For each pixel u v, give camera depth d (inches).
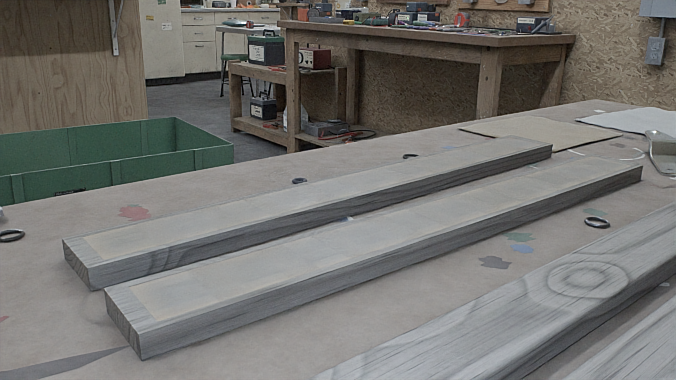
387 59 146.71
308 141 142.48
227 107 219.22
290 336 12.27
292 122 146.49
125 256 14.41
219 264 14.08
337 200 18.69
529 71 115.23
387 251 14.99
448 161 23.41
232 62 172.27
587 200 21.04
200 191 21.27
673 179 23.79
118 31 106.22
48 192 69.32
